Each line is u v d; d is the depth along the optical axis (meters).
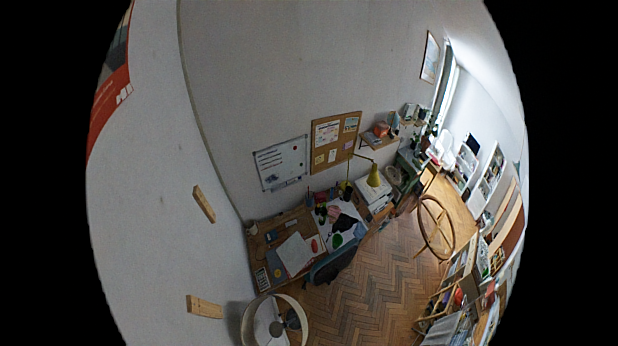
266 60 0.534
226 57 0.436
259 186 0.945
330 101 0.827
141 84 0.103
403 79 0.990
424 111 1.320
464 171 2.008
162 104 0.223
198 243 0.350
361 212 1.178
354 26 0.577
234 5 0.316
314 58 0.625
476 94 1.062
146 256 0.106
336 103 0.855
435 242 1.570
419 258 1.478
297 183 1.118
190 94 0.419
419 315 0.983
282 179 1.001
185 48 0.299
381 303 1.225
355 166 1.397
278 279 0.827
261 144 0.777
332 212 1.160
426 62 0.958
